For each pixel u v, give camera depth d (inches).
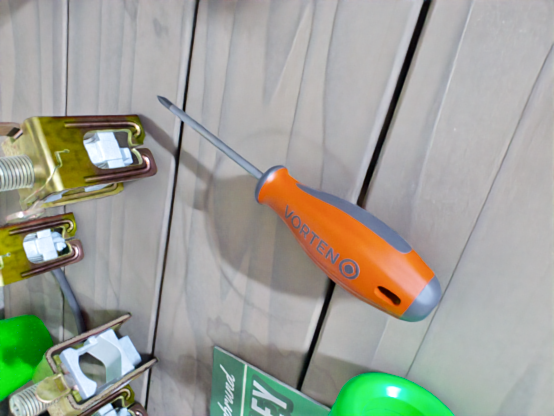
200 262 8.39
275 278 7.36
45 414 13.58
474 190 5.19
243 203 7.39
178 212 8.43
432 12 5.01
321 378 7.27
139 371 9.36
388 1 5.26
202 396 9.36
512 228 5.04
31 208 6.95
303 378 7.91
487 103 4.89
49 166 6.74
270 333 7.73
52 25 9.41
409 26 5.20
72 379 8.50
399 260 5.12
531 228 4.93
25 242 9.81
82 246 10.76
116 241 9.90
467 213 5.30
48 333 13.17
